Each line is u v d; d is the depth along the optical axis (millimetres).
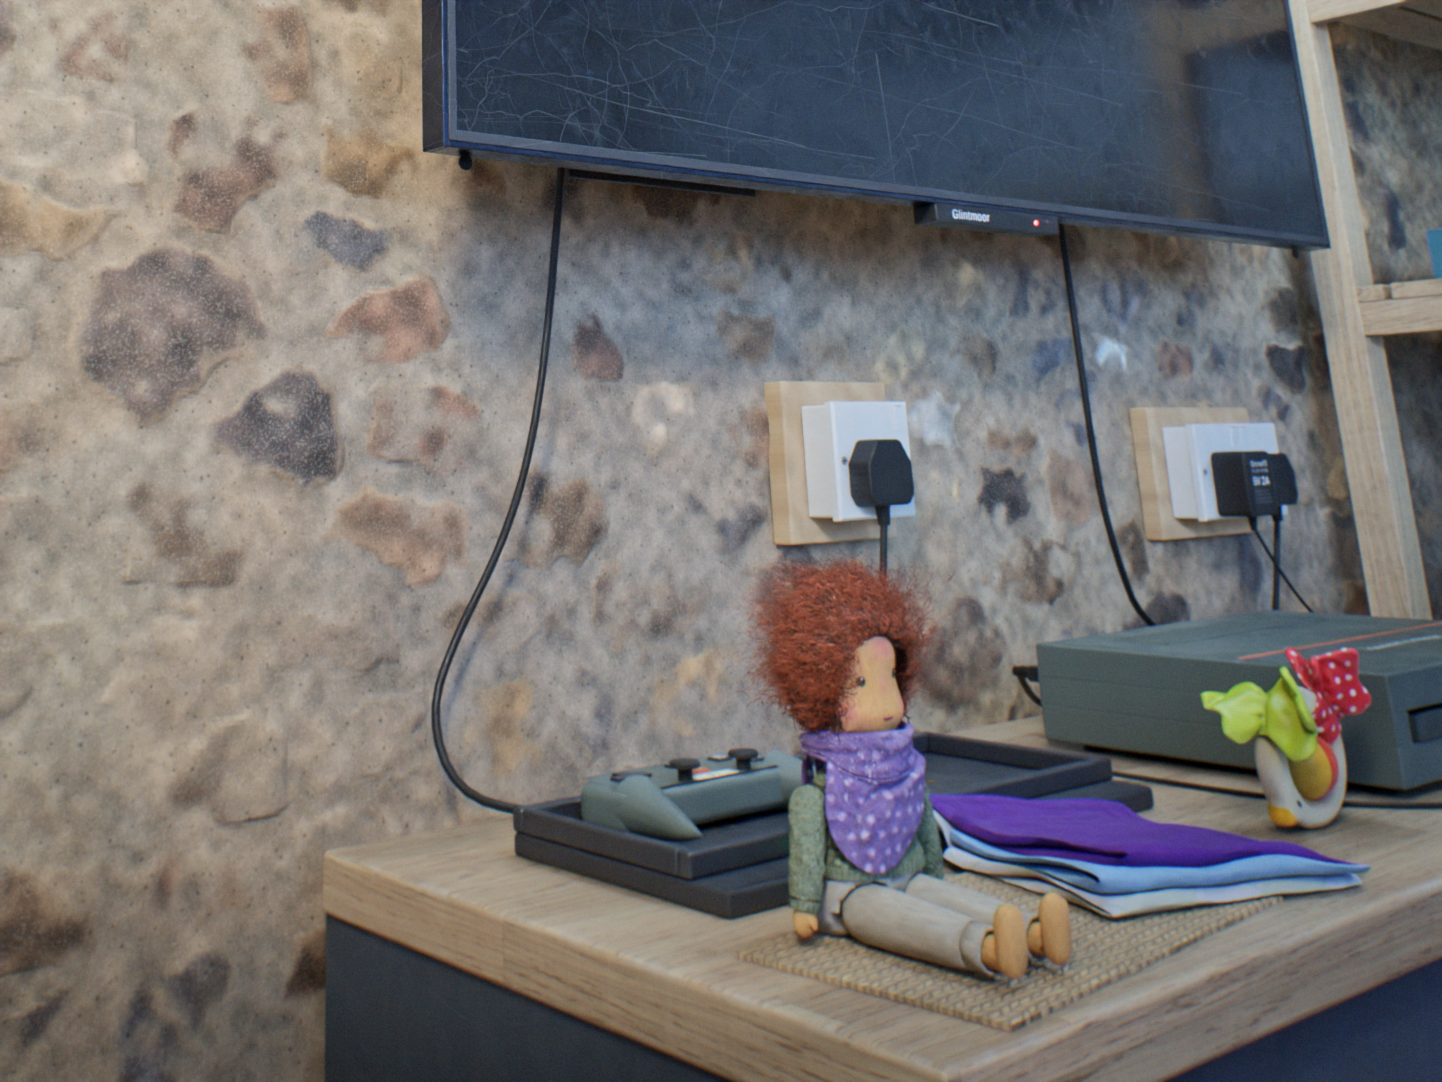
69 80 937
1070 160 1285
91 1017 819
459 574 1014
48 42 934
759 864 768
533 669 1031
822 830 679
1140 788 917
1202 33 1463
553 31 983
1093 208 1288
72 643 858
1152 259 1582
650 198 1187
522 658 1028
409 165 1068
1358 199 1864
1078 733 1090
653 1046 650
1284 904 722
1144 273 1567
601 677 1062
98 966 827
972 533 1321
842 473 1168
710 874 749
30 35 930
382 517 987
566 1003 695
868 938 662
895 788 687
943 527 1302
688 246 1206
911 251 1361
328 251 1011
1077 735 1090
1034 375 1419
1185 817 894
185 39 986
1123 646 1094
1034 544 1364
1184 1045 615
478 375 1061
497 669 1015
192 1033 847
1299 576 1604
